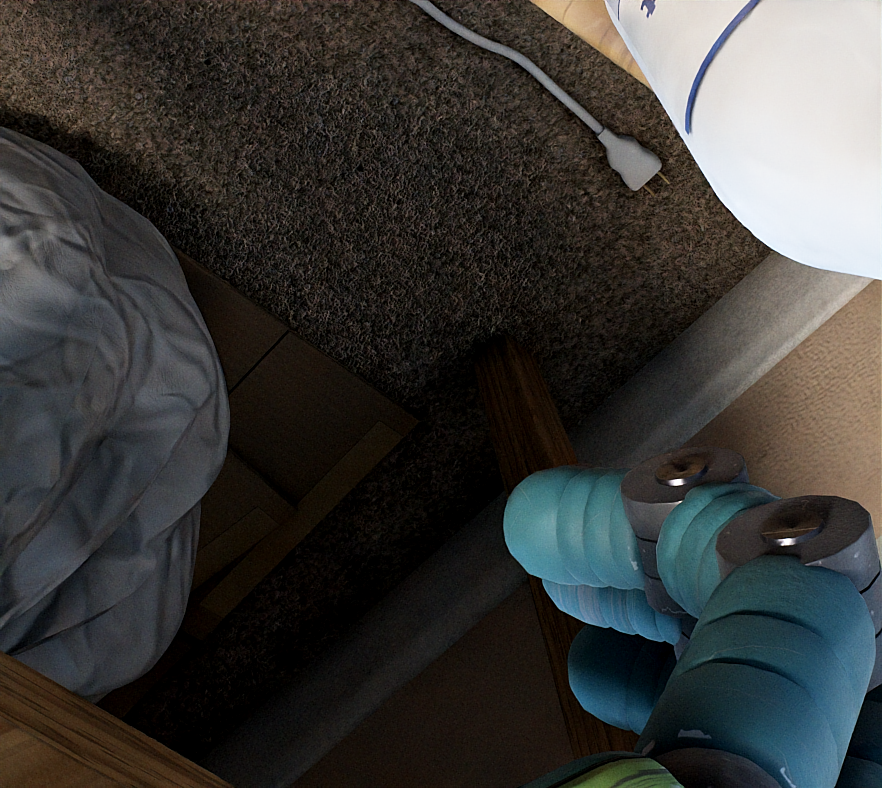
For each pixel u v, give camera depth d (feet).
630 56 1.240
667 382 4.237
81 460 3.146
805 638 0.480
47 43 3.666
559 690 3.288
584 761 0.425
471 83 3.881
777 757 0.438
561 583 0.625
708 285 4.255
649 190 4.055
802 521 0.532
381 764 4.232
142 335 3.319
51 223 3.275
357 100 3.853
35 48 3.667
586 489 0.606
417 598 4.447
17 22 3.633
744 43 0.961
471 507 4.460
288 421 4.207
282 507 4.299
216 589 4.415
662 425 4.161
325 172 3.925
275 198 3.935
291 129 3.859
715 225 4.174
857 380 3.838
